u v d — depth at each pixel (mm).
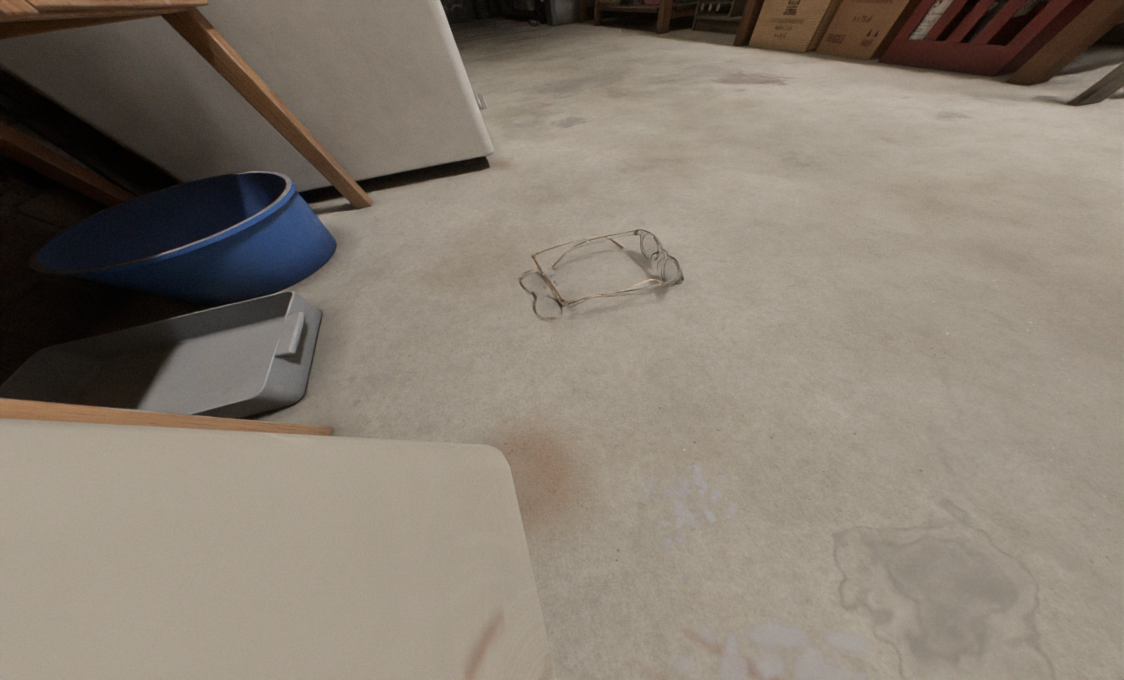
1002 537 187
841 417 243
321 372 327
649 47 1412
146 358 365
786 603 177
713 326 315
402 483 76
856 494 209
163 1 276
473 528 100
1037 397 238
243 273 379
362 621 52
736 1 1352
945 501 201
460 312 367
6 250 376
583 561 199
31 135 440
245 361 345
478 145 595
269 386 270
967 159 481
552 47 1717
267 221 367
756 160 552
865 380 261
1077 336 268
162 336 360
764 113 704
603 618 181
